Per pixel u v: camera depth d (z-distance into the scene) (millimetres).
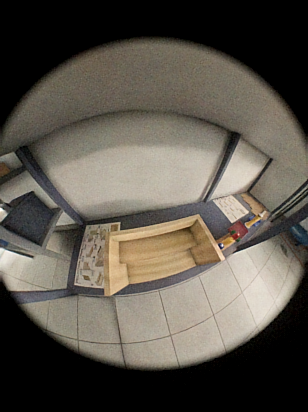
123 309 268
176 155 389
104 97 91
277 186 468
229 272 373
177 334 159
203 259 265
